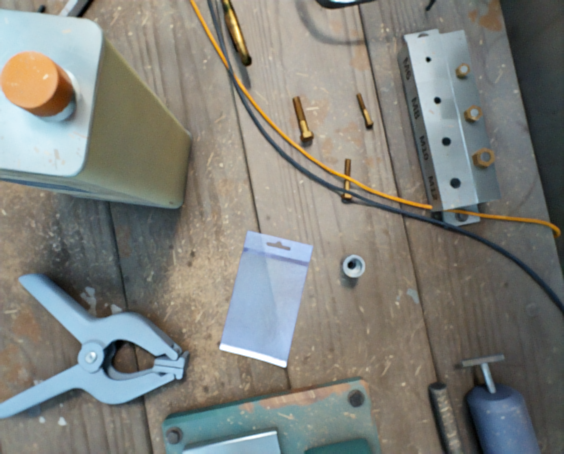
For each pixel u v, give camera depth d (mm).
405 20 422
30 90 184
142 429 401
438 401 382
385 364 404
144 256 410
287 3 424
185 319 406
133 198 323
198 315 407
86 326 375
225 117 417
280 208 413
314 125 417
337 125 417
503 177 414
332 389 383
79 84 204
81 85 204
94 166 215
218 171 414
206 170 414
